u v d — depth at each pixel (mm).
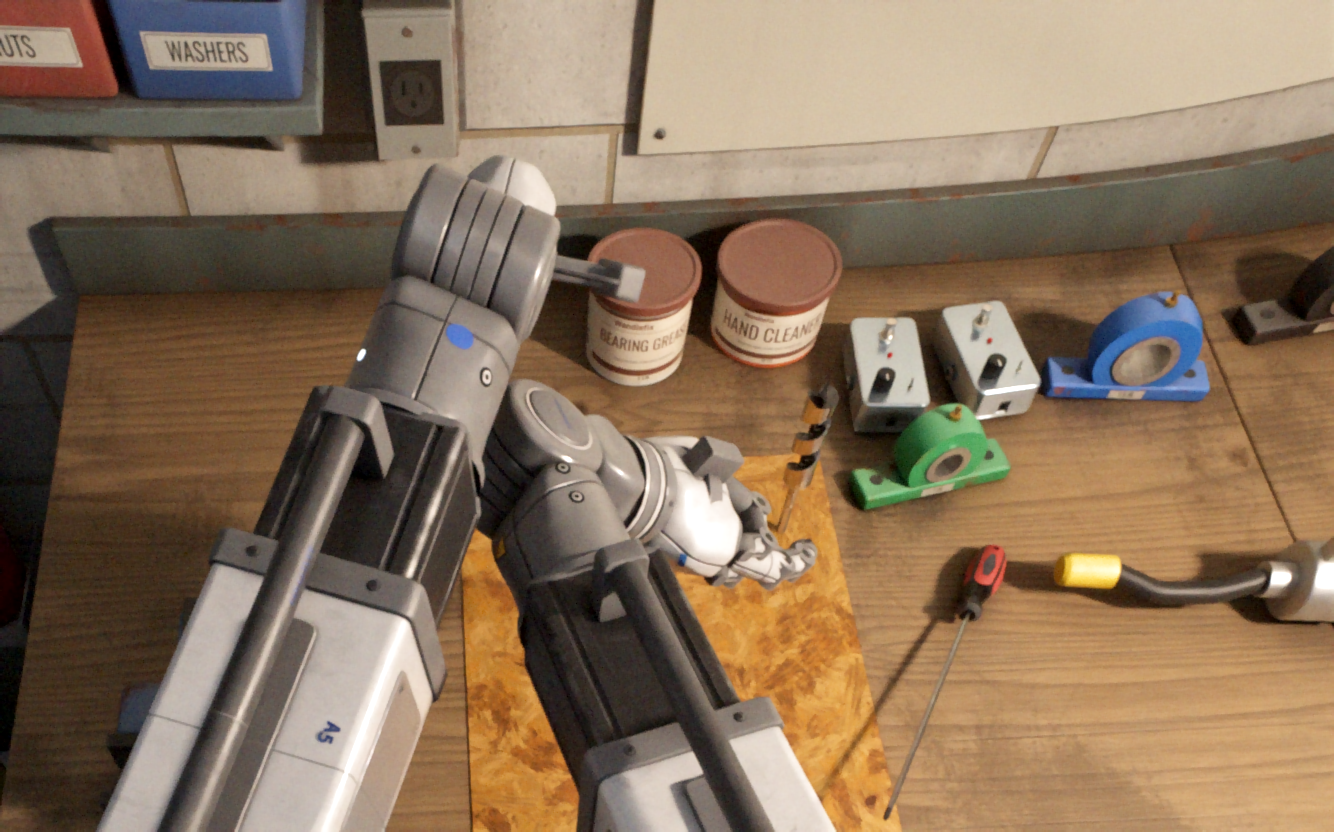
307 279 1169
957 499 1059
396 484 473
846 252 1176
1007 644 988
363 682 442
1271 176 1153
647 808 478
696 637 528
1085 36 1033
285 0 808
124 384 1122
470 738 945
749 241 1104
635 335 1071
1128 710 958
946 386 1121
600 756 488
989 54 1034
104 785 927
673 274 1062
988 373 1067
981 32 1018
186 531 1043
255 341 1149
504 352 516
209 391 1119
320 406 486
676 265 1067
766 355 1119
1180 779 929
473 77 1031
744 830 442
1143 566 1024
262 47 827
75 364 1134
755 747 492
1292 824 911
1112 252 1199
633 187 1126
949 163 1128
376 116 993
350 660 445
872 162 1120
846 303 1172
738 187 1133
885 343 1095
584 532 561
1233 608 1003
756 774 485
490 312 519
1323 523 1042
